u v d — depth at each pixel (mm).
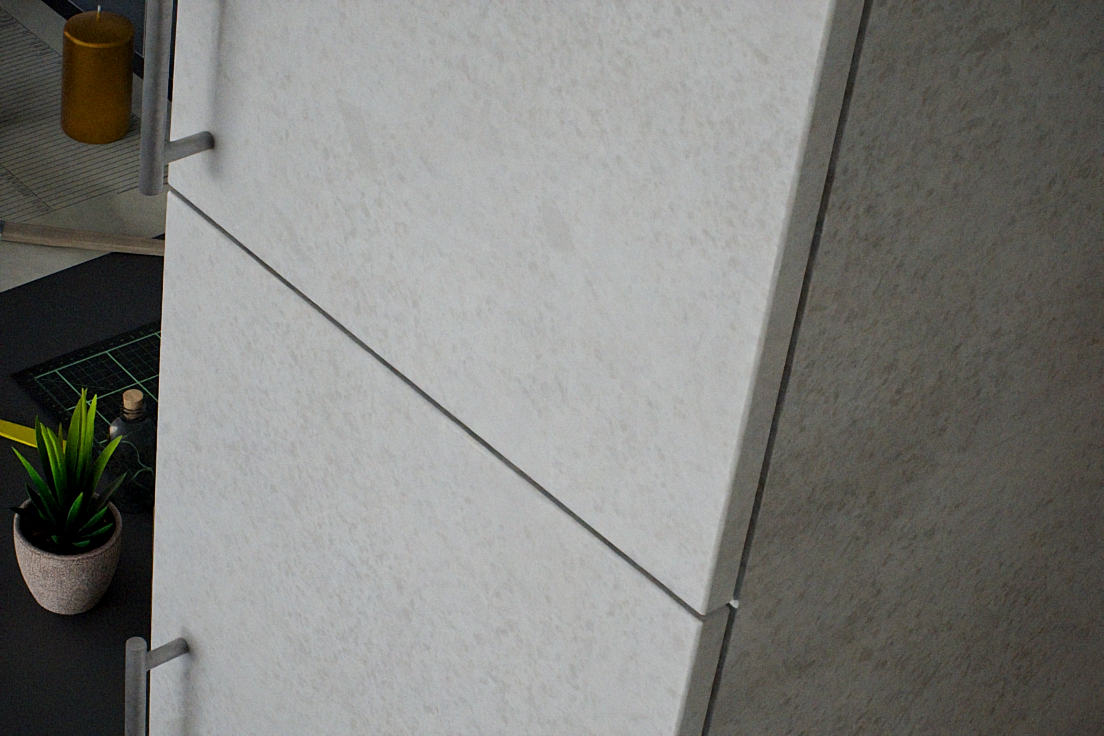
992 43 992
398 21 1094
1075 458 1272
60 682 1703
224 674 1422
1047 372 1193
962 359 1120
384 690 1294
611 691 1144
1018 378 1173
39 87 2337
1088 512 1324
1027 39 1010
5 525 1826
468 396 1149
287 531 1313
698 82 966
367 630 1286
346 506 1260
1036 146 1064
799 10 913
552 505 1131
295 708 1372
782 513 1074
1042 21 1011
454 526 1194
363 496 1245
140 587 1796
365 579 1270
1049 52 1029
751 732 1168
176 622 1445
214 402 1325
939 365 1106
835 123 943
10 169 2214
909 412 1110
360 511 1252
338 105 1149
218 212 1259
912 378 1094
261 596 1358
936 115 990
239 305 1273
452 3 1062
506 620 1188
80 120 2252
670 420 1047
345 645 1308
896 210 1007
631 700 1135
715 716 1132
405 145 1121
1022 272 1117
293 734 1384
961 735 1363
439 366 1158
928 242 1040
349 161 1158
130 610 1774
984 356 1134
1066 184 1103
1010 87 1021
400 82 1108
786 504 1072
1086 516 1325
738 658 1117
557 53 1022
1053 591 1348
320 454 1262
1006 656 1348
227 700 1430
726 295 995
